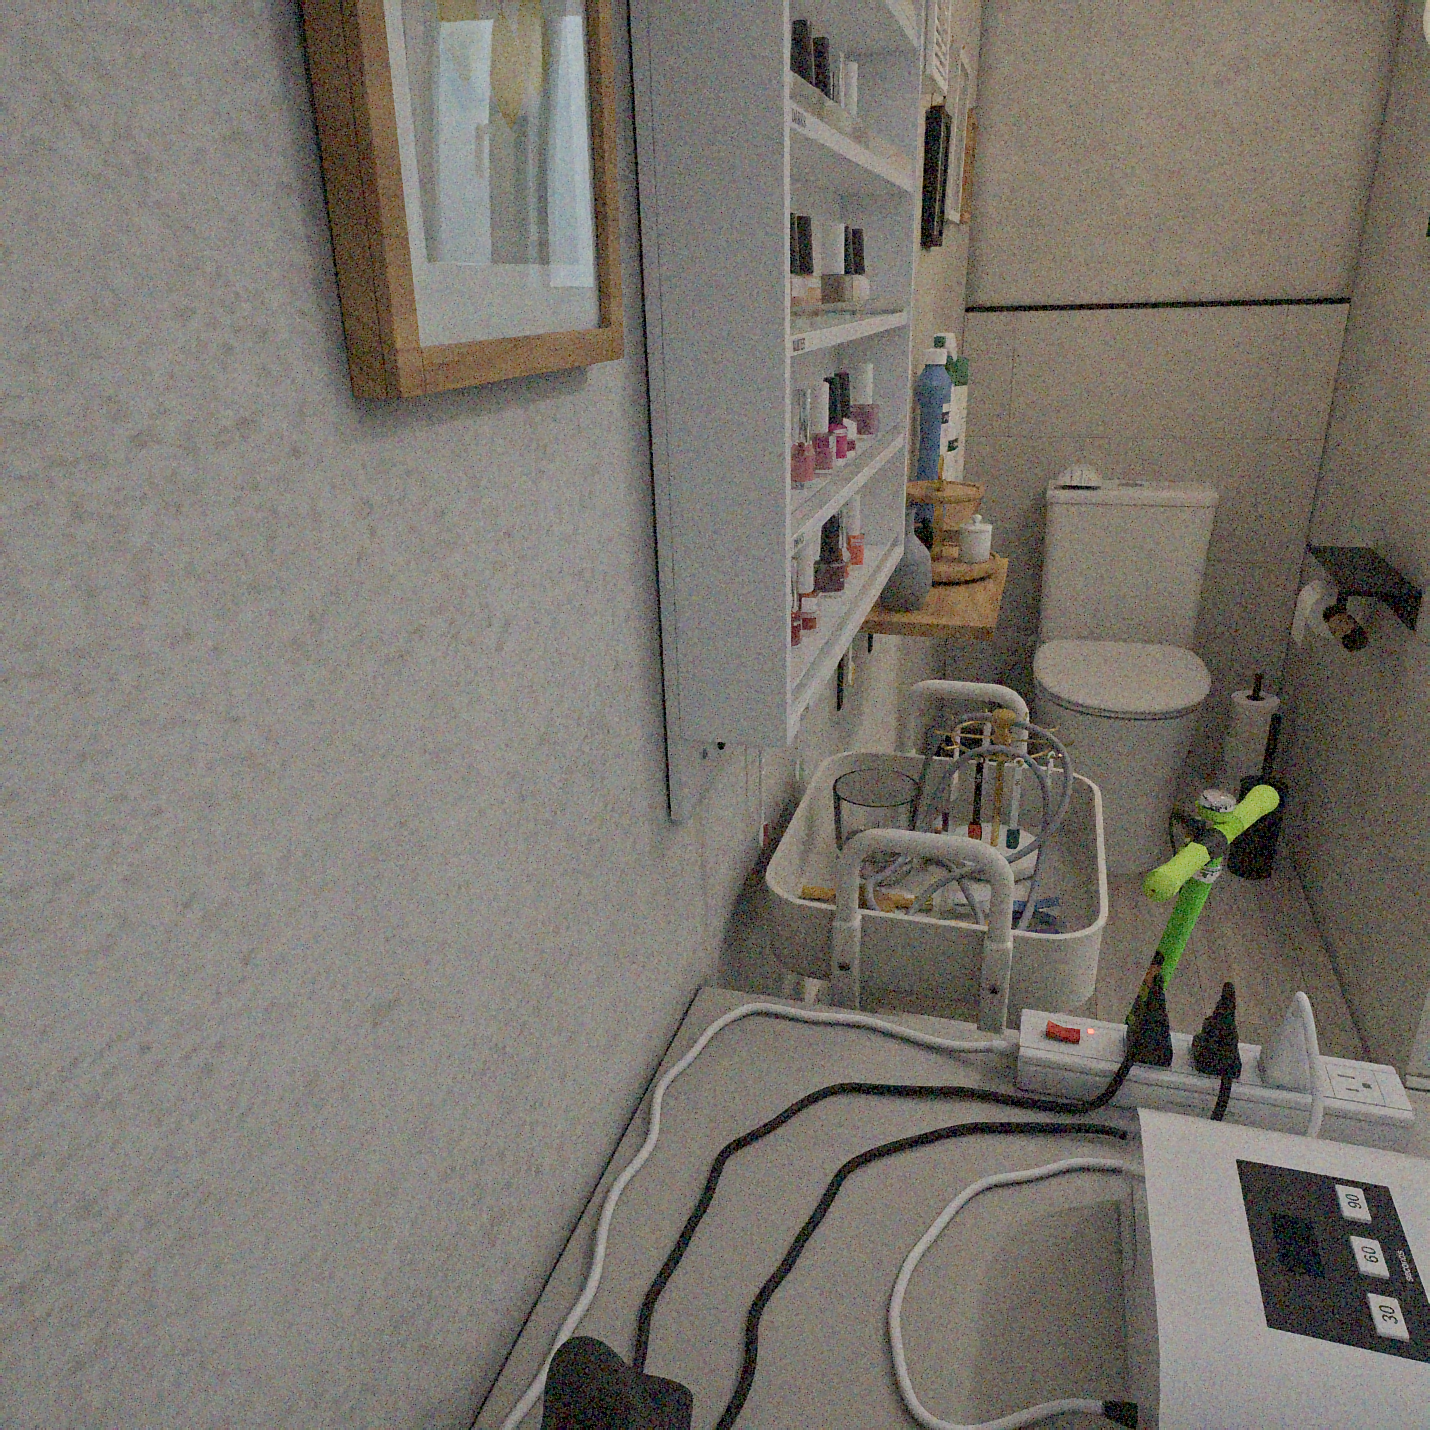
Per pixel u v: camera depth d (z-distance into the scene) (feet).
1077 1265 1.977
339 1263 1.348
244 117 1.031
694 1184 2.183
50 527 0.868
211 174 0.998
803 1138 2.292
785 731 2.282
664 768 2.399
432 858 1.479
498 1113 1.744
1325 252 7.765
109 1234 0.989
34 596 0.860
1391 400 6.645
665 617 2.265
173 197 0.958
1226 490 8.519
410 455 1.346
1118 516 8.248
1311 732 7.828
